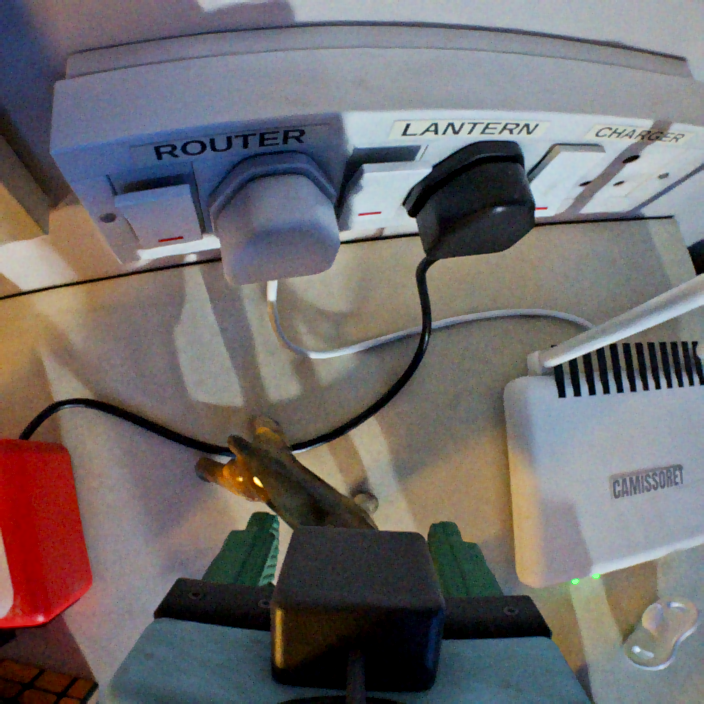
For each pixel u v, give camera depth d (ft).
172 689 0.256
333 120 0.390
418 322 0.947
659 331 1.051
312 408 0.878
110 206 0.438
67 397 0.804
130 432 0.813
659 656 0.779
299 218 0.417
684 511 0.859
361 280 0.945
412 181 0.485
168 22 0.369
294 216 0.416
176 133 0.360
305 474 0.687
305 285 0.923
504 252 1.015
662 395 0.902
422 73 0.409
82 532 0.737
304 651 0.269
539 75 0.437
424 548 0.347
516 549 0.839
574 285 1.030
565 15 0.436
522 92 0.426
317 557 0.324
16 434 0.773
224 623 0.340
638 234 1.101
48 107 0.424
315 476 0.699
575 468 0.835
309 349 0.899
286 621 0.268
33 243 0.678
